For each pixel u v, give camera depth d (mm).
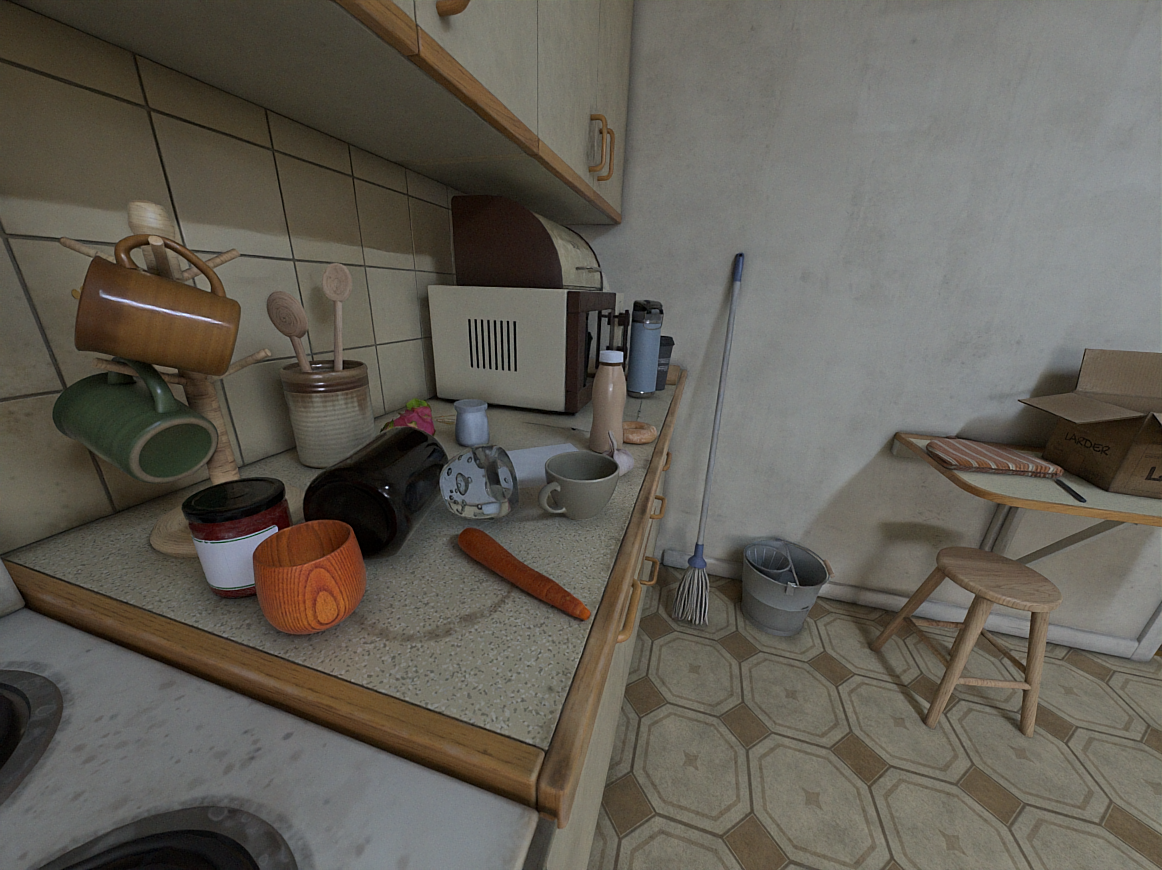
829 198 1288
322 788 243
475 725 268
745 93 1263
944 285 1276
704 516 1499
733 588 1752
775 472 1615
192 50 445
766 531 1705
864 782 1056
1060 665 1422
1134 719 1238
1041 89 1082
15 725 268
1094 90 1055
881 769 1087
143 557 415
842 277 1346
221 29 407
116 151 448
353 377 611
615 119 1235
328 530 360
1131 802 1026
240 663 303
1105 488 1033
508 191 1048
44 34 390
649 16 1269
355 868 210
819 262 1350
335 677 298
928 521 1512
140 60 456
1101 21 1015
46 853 210
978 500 1442
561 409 922
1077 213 1139
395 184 841
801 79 1215
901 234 1266
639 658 1399
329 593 313
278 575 295
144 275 336
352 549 331
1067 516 1380
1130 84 1034
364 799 238
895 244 1278
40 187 400
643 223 1463
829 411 1488
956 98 1134
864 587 1661
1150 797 1038
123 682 301
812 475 1578
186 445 396
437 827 227
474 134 667
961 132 1153
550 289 843
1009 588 1106
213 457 443
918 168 1205
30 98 387
